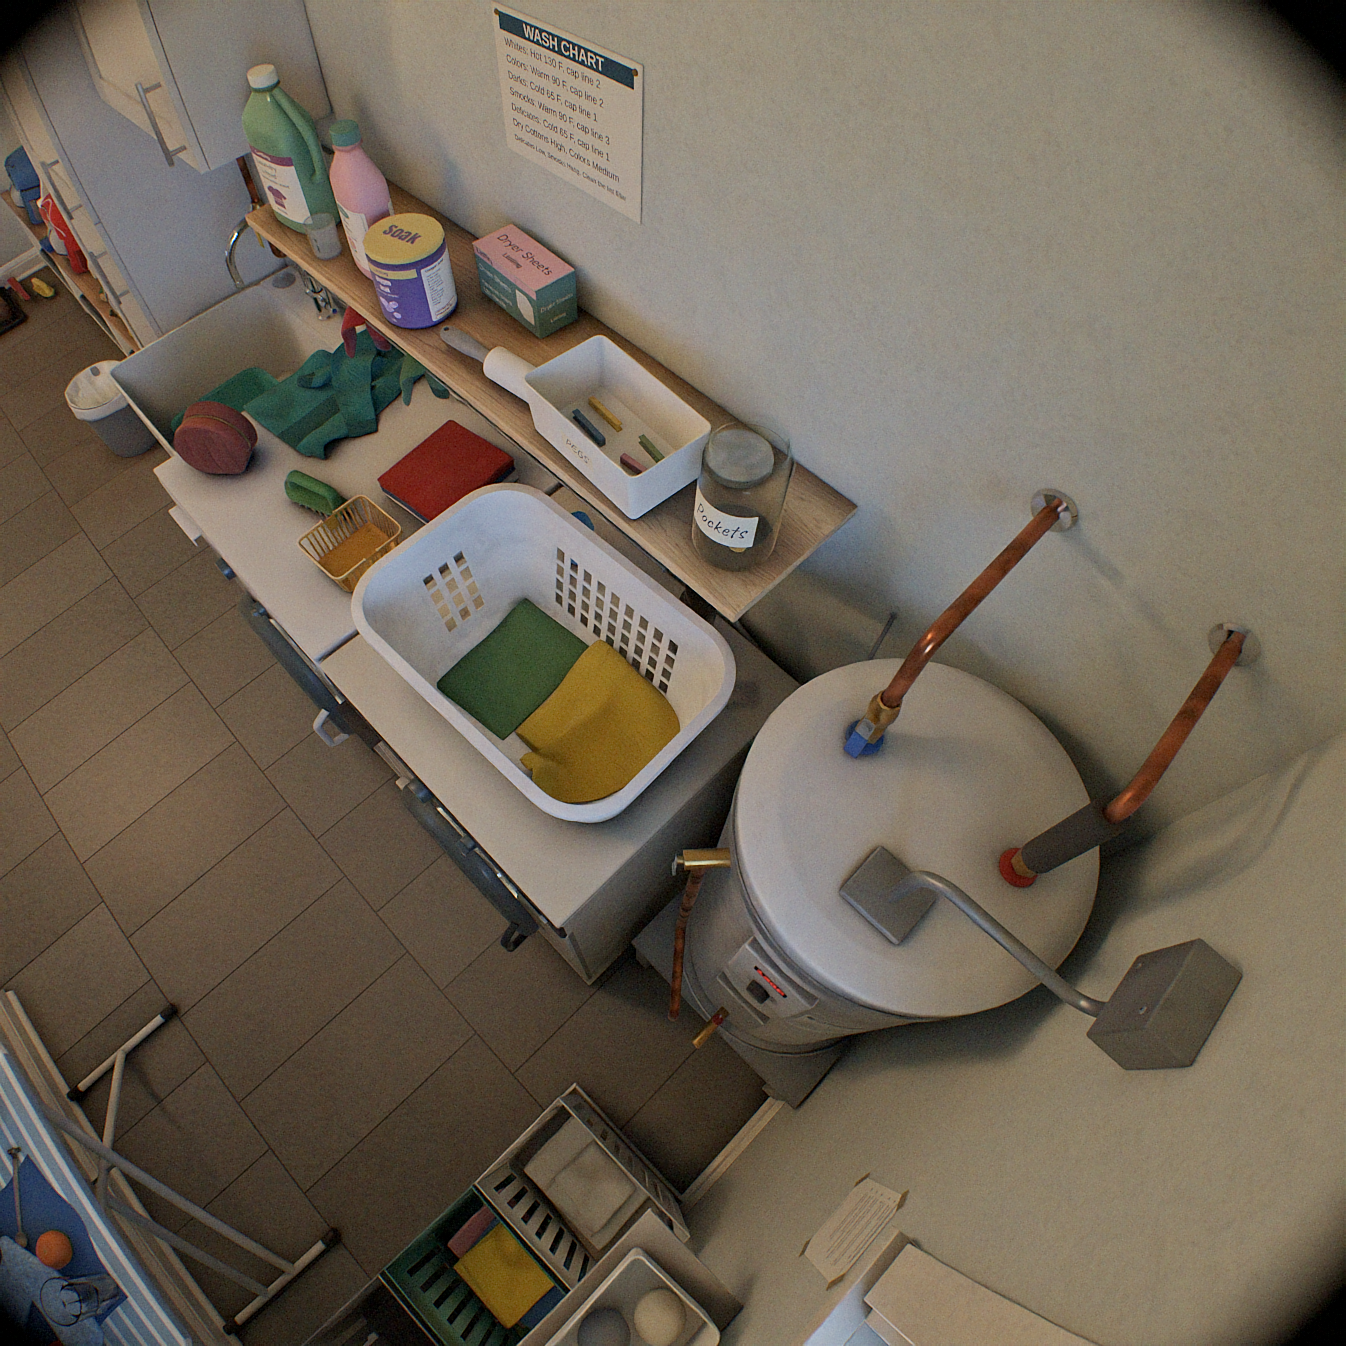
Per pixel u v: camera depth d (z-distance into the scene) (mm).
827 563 1297
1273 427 655
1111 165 614
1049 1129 712
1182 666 903
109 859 2264
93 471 2940
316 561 1489
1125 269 666
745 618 1624
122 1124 1938
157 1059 2021
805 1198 1179
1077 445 825
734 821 1076
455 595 1562
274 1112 1981
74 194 1725
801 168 844
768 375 1110
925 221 781
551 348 1278
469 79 1130
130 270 1916
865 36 688
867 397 1003
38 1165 1159
